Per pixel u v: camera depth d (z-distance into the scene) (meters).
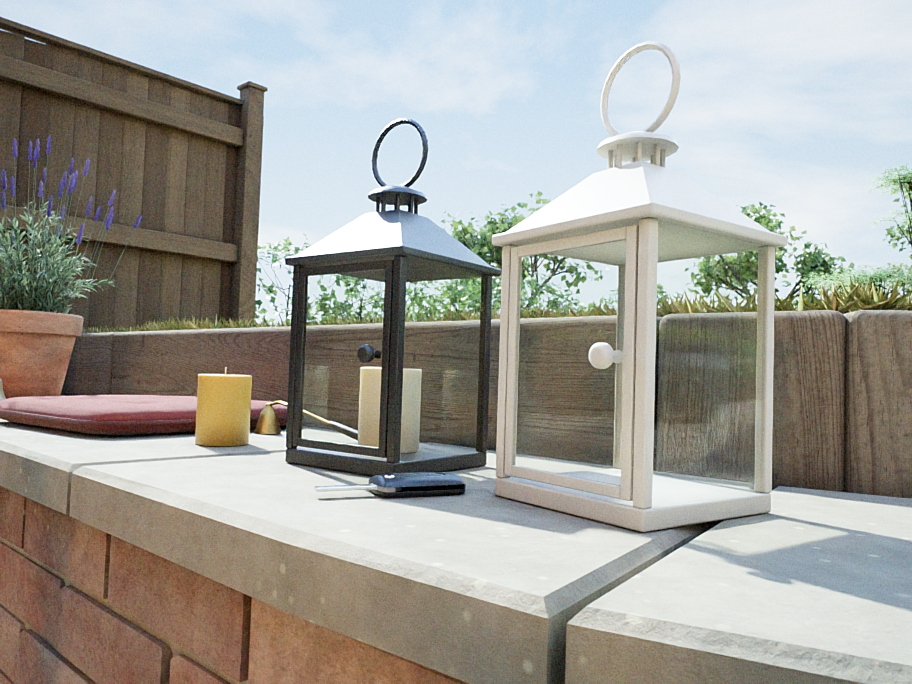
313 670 0.417
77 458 0.665
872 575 0.347
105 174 3.071
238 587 0.427
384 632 0.345
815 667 0.244
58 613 0.680
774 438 0.658
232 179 3.522
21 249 1.405
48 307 1.433
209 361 1.350
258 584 0.413
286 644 0.435
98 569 0.629
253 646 0.458
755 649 0.254
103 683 0.602
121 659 0.581
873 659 0.241
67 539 0.682
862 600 0.306
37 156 1.427
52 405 0.908
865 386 0.622
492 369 0.876
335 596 0.368
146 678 0.550
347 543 0.376
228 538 0.438
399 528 0.416
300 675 0.425
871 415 0.620
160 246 3.201
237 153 3.540
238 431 0.808
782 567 0.357
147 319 3.203
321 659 0.413
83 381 1.770
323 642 0.413
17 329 1.356
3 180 1.305
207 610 0.498
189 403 0.956
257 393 1.232
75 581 0.663
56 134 2.927
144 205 3.200
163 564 0.546
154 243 3.180
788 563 0.365
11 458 0.730
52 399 0.965
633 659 0.270
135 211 3.162
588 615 0.283
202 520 0.460
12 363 1.370
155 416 0.881
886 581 0.338
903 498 0.592
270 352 1.211
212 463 0.662
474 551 0.368
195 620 0.509
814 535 0.435
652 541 0.408
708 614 0.281
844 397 0.635
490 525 0.432
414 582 0.334
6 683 0.783
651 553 0.395
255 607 0.459
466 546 0.378
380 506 0.481
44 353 1.397
